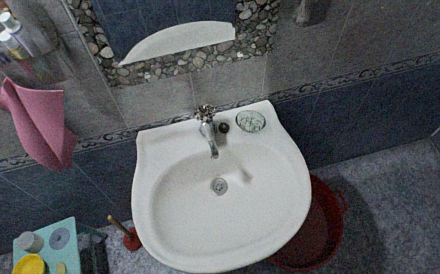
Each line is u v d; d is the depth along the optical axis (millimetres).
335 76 1149
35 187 1235
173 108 1053
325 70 1101
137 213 963
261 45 900
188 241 1007
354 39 1004
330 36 962
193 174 1131
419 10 972
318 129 1472
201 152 1069
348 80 1192
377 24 974
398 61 1177
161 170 1038
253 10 790
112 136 1092
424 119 1716
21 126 831
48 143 884
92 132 1044
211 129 1004
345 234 1726
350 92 1270
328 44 991
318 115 1359
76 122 981
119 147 1159
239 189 1157
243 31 839
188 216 1090
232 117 1127
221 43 853
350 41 1007
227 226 1058
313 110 1312
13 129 933
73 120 970
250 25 828
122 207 1622
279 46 939
